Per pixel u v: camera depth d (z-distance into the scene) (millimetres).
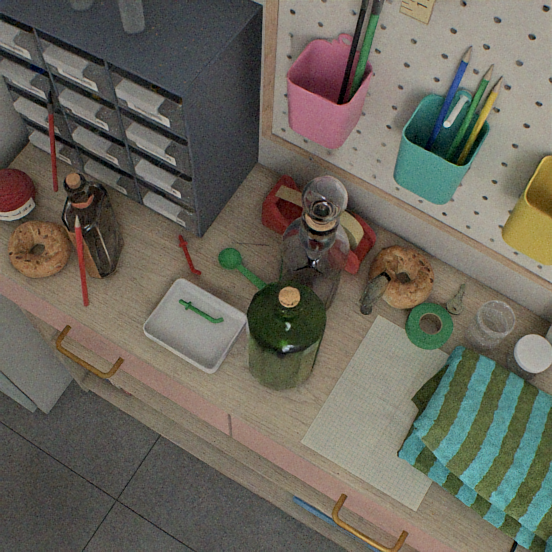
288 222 913
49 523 1611
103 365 1351
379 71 665
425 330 900
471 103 619
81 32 694
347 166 833
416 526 833
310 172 933
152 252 936
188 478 1644
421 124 687
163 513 1619
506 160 671
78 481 1642
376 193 842
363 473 842
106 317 907
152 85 750
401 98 681
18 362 1411
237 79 755
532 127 614
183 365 886
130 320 906
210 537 1602
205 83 690
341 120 669
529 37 534
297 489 1276
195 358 887
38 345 1453
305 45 691
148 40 689
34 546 1595
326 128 689
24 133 1023
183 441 1595
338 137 700
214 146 805
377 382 878
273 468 1288
